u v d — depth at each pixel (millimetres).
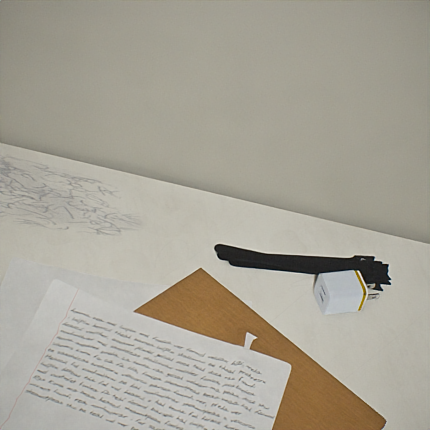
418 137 949
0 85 992
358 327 926
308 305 936
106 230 964
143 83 962
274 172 1005
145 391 835
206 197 1018
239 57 925
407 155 965
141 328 881
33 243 938
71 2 917
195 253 960
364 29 885
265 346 888
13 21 941
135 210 989
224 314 907
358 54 902
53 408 809
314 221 1017
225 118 972
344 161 982
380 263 979
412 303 958
